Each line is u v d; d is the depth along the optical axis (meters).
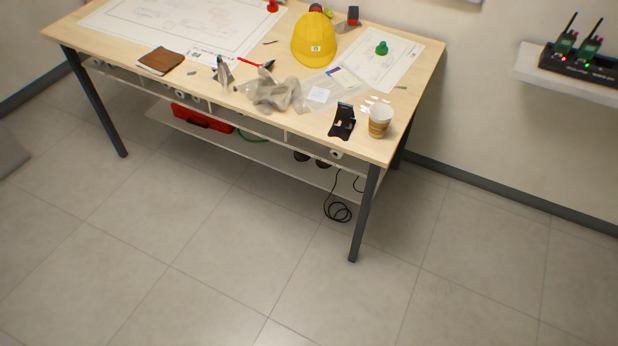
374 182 1.555
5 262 2.061
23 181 2.388
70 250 2.113
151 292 1.982
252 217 2.277
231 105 1.556
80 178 2.415
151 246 2.141
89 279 2.016
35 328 1.861
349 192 2.190
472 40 1.840
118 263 2.074
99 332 1.856
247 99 1.577
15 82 2.707
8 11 2.512
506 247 2.207
